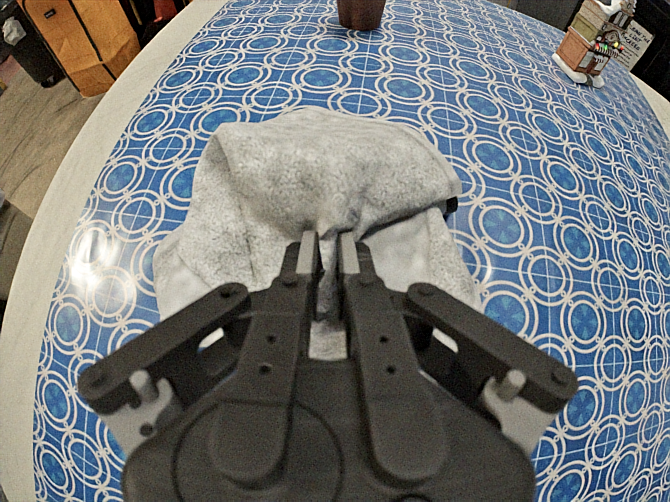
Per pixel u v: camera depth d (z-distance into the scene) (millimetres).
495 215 175
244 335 88
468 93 219
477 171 187
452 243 147
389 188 131
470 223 172
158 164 190
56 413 122
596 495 99
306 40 245
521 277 159
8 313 145
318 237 131
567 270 160
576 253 165
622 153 206
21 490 88
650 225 175
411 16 272
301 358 68
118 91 232
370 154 126
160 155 193
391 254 145
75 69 907
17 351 135
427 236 145
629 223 175
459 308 81
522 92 226
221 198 147
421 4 290
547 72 246
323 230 122
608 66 286
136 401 56
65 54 809
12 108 1483
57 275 159
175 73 233
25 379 128
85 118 1259
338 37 247
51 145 1202
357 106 208
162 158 192
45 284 156
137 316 150
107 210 177
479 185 183
